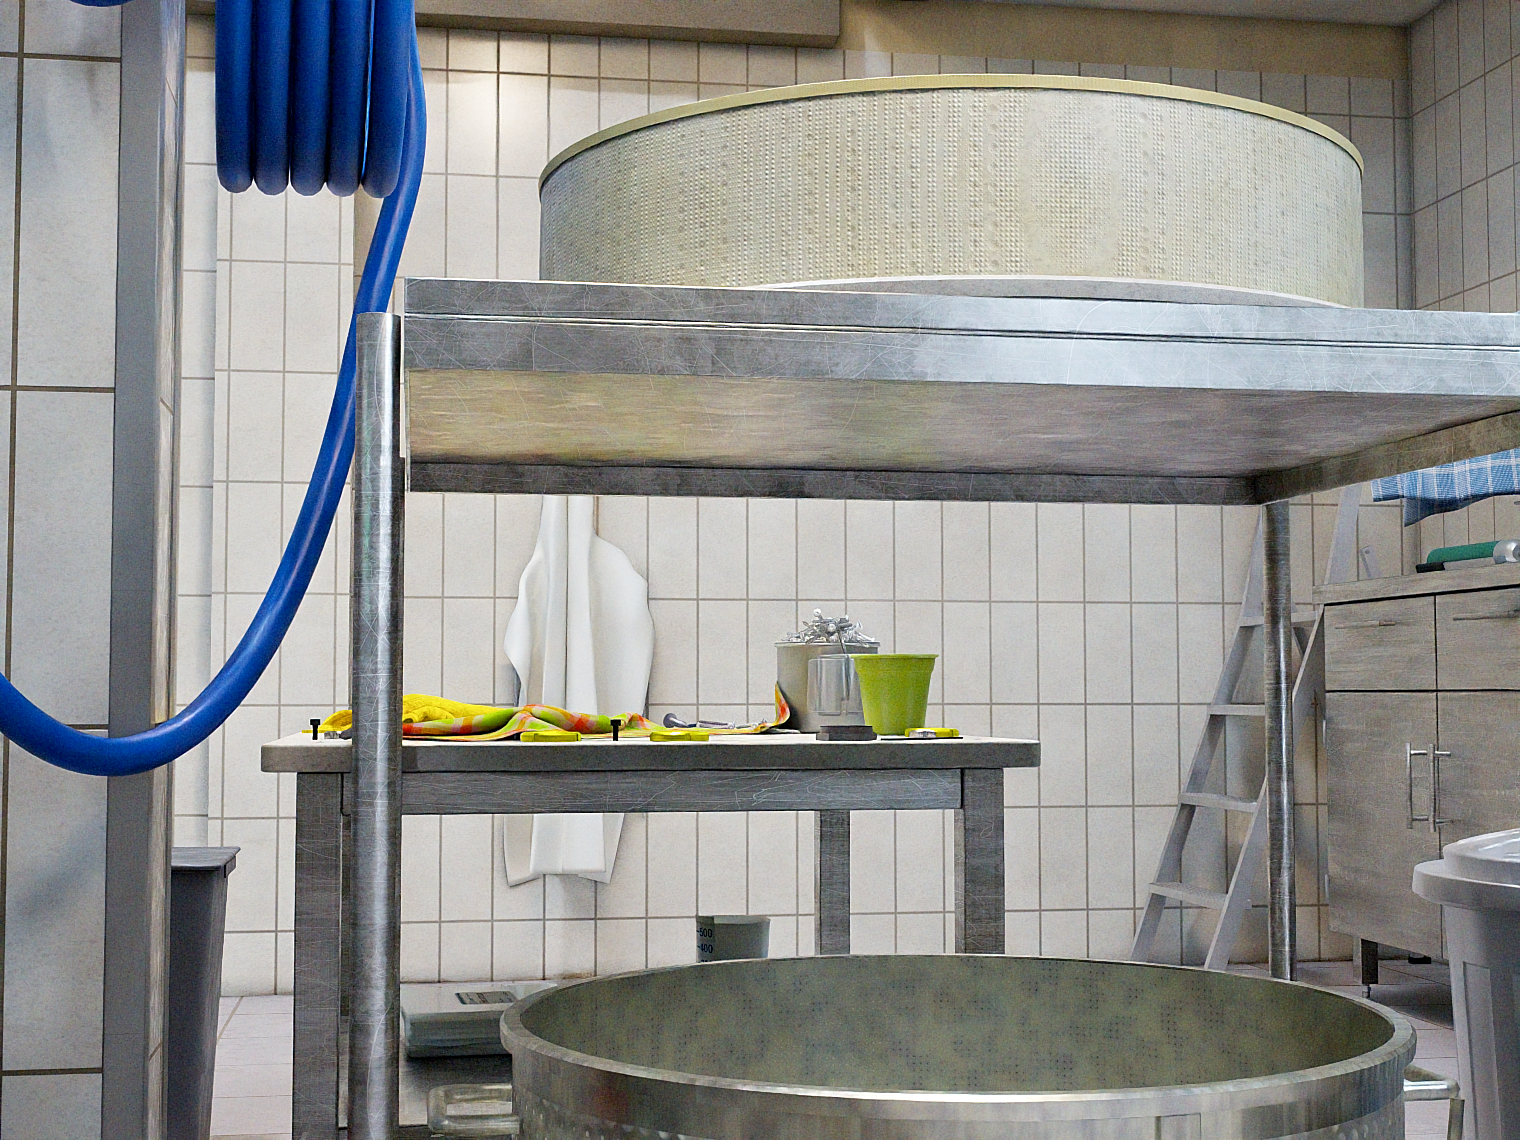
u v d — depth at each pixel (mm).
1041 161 1228
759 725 2241
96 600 1513
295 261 4630
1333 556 4557
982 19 5076
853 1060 1790
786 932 4861
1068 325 1169
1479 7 4908
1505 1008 1790
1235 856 5060
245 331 4602
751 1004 1761
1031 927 4962
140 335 1528
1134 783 5027
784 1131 1199
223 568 4564
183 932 2742
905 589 4958
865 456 1749
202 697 1547
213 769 4535
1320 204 1330
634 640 4748
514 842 4747
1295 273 1304
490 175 4846
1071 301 1170
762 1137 1205
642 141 1317
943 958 1799
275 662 4571
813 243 1242
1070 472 1876
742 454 1734
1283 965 1879
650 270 1306
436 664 4759
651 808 1898
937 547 4978
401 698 1764
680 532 4873
